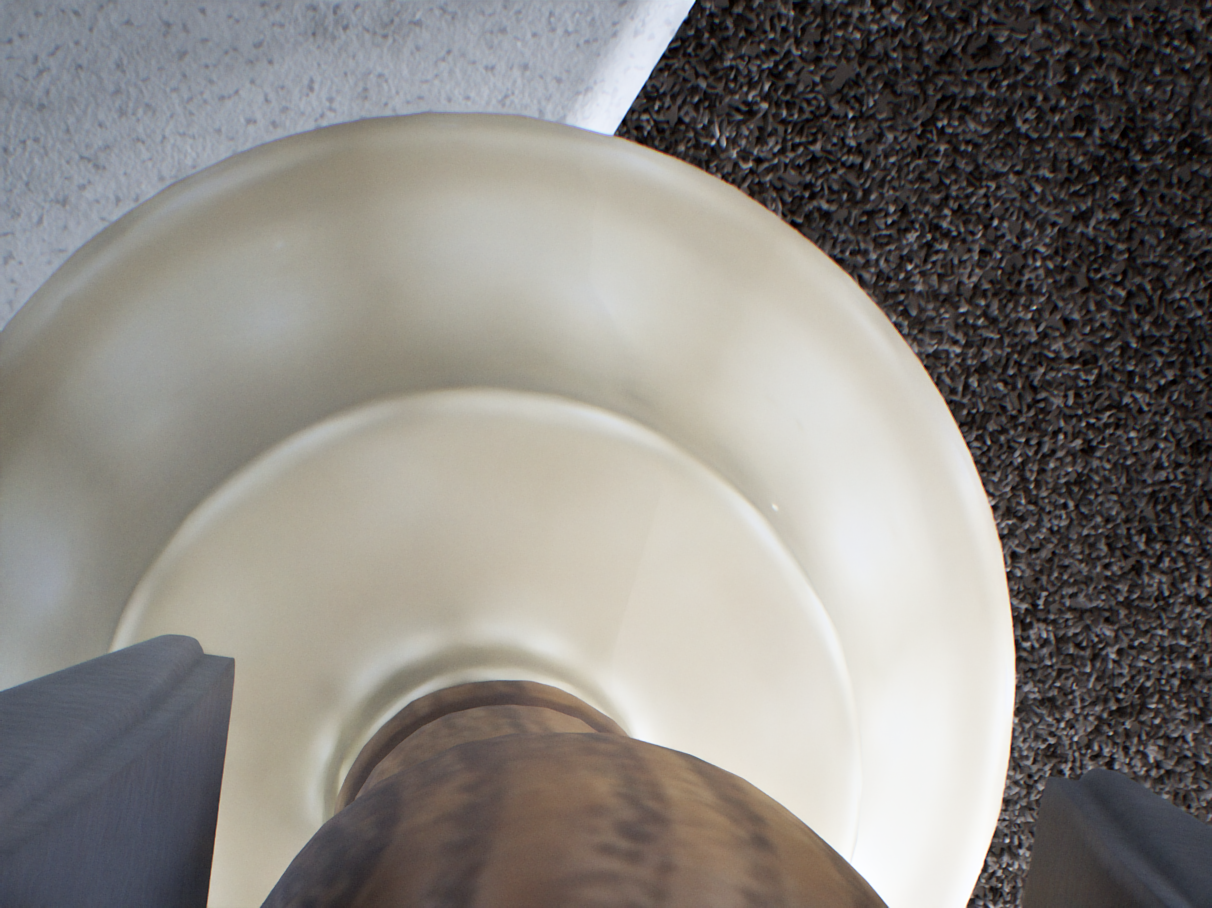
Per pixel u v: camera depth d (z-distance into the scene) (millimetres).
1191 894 83
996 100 1121
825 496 208
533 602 170
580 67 258
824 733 177
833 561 203
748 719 174
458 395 175
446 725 149
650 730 170
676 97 1103
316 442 174
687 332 208
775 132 1115
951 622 221
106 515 201
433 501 172
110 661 93
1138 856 88
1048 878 98
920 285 1166
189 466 192
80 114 253
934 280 1165
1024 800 1357
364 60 254
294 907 99
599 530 172
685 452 177
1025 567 1270
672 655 172
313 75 254
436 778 104
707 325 210
